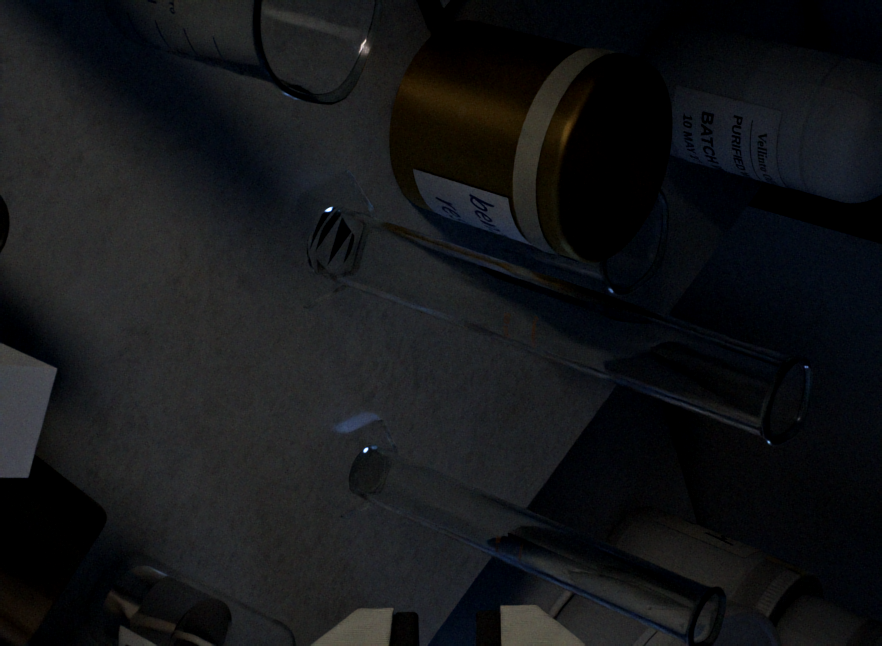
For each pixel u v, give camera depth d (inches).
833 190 29.60
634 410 49.30
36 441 17.23
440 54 25.91
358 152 25.78
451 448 29.99
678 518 50.75
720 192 35.01
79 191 21.74
